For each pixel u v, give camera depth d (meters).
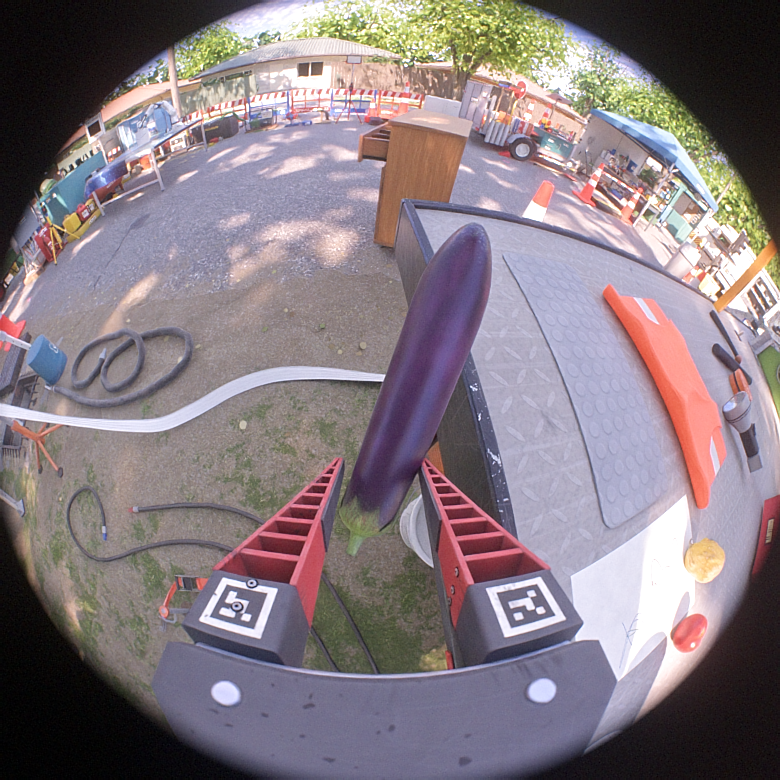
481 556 0.075
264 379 1.299
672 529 0.234
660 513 0.245
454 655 0.478
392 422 0.149
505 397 0.289
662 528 0.235
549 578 0.060
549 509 0.240
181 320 1.406
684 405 0.282
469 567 0.074
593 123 3.668
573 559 0.217
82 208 1.690
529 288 0.376
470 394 0.272
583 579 0.206
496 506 0.226
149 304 1.433
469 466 0.276
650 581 0.201
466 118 3.811
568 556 0.218
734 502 0.261
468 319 0.160
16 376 0.907
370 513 0.139
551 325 0.347
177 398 1.200
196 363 1.300
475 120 3.559
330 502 0.114
